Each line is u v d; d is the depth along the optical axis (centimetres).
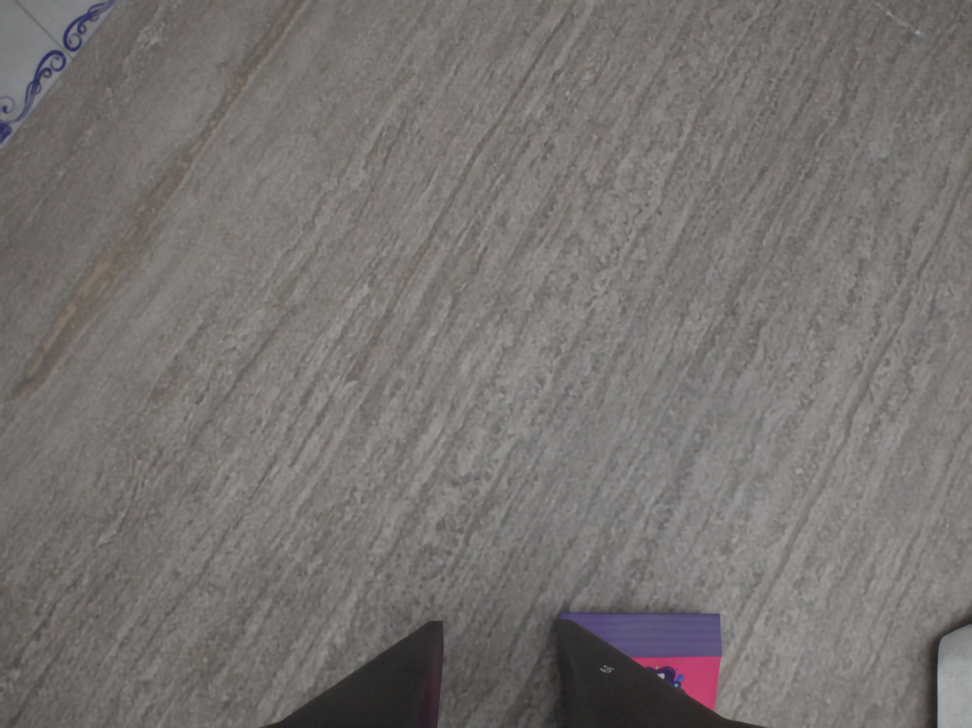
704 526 25.6
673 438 26.3
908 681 24.4
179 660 25.1
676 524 25.7
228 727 24.6
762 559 25.3
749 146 28.7
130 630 25.3
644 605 25.1
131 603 25.5
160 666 25.0
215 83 29.9
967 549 25.3
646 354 27.0
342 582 25.5
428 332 27.4
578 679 9.5
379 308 27.6
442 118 29.3
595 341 27.2
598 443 26.3
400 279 27.9
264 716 24.6
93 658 25.1
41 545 26.0
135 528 26.1
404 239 28.2
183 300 27.9
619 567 25.4
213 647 25.1
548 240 28.1
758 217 28.1
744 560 25.3
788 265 27.6
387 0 30.6
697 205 28.3
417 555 25.6
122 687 24.9
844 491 25.8
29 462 26.7
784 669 24.6
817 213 28.1
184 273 28.1
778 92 29.2
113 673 25.0
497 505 26.0
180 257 28.3
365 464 26.4
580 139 29.0
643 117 29.1
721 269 27.7
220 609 25.4
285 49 30.2
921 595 25.0
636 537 25.6
